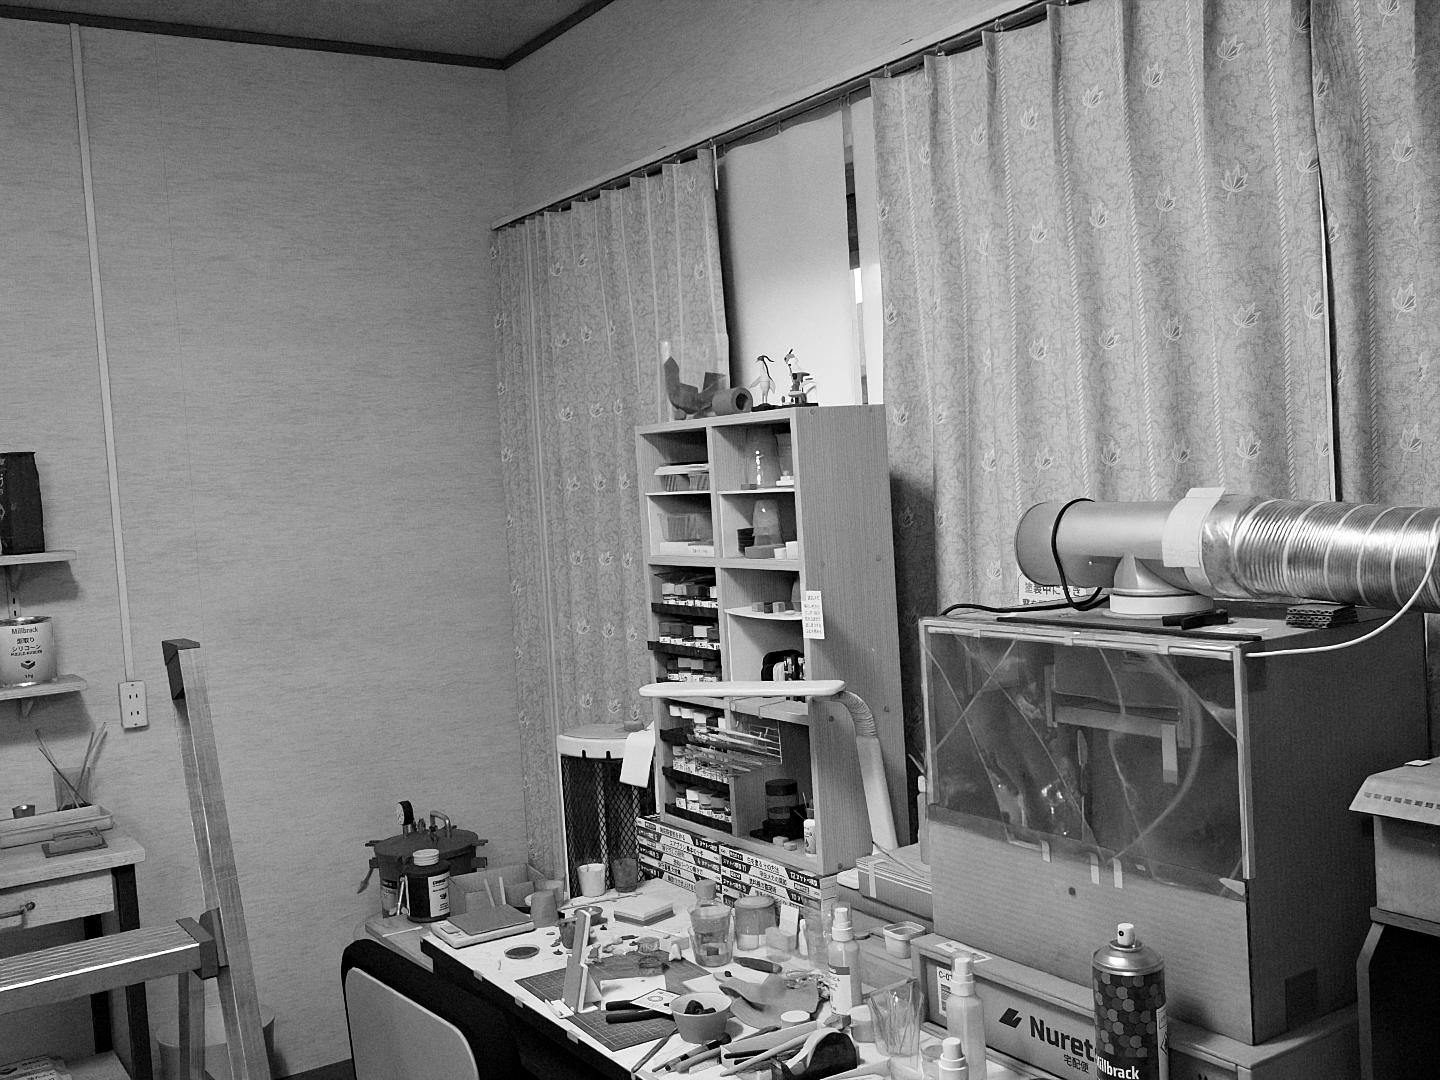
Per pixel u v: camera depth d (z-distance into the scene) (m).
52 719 2.985
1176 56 1.804
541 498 3.289
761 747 2.080
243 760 3.198
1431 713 1.540
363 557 3.343
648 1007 1.775
